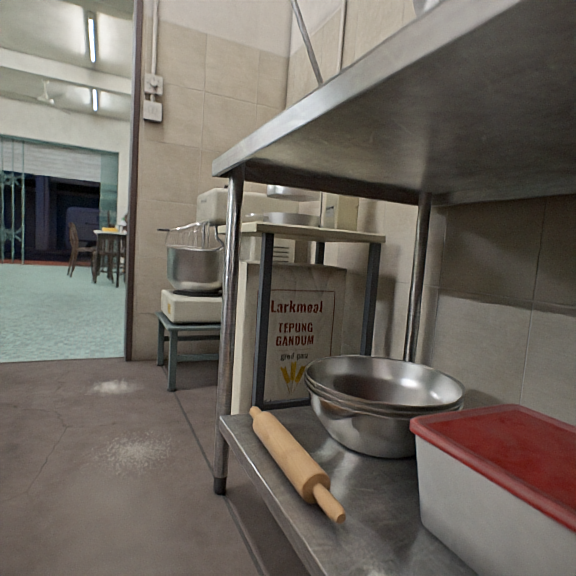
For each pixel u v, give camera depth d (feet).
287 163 3.084
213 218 5.753
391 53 1.229
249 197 5.916
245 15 7.114
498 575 1.667
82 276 21.751
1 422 4.391
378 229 4.989
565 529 1.395
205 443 4.239
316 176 3.526
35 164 27.451
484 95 1.602
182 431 4.475
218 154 7.188
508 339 3.376
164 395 5.501
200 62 6.869
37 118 26.506
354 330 5.412
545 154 2.365
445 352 3.986
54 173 28.035
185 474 3.638
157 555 2.673
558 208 3.028
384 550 1.875
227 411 3.291
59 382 5.708
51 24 16.475
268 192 4.569
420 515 2.151
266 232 3.884
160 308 7.079
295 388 4.700
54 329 8.930
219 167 3.008
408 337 4.080
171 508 3.155
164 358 7.212
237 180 3.097
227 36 7.026
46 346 7.514
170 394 5.554
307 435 3.008
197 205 6.595
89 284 18.178
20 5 15.317
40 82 22.741
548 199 3.097
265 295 3.966
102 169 29.194
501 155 2.448
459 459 1.770
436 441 1.892
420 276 4.000
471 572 1.783
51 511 3.030
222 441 3.304
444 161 2.689
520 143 2.188
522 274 3.274
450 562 1.832
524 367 3.248
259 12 7.212
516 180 3.120
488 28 0.952
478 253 3.660
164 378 6.197
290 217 4.386
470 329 3.723
